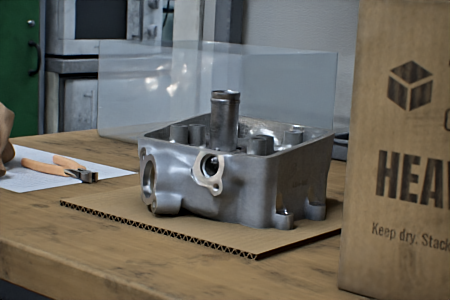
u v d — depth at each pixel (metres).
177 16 1.560
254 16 1.467
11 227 0.745
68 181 0.937
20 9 2.544
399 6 0.569
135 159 1.087
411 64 0.567
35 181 0.928
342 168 1.098
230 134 0.822
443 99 0.556
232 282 0.629
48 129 2.713
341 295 0.612
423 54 0.561
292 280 0.640
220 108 0.816
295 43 1.419
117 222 0.779
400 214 0.585
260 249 0.695
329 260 0.696
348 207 0.611
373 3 0.581
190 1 1.536
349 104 1.366
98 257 0.672
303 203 0.799
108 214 0.788
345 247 0.616
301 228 0.768
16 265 0.701
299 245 0.728
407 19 0.566
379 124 0.588
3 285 0.795
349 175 0.607
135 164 1.054
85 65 2.706
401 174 0.581
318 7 1.384
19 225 0.752
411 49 0.566
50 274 0.674
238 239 0.721
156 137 0.853
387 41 0.577
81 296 0.653
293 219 0.763
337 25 1.365
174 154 0.797
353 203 0.608
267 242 0.716
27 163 0.988
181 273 0.643
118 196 0.855
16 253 0.700
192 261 0.674
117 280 0.626
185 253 0.694
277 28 1.439
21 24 2.555
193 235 0.726
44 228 0.747
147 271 0.644
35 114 2.647
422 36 0.560
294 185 0.783
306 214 0.803
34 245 0.695
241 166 0.756
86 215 0.798
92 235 0.733
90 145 1.171
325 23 1.378
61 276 0.666
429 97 0.562
